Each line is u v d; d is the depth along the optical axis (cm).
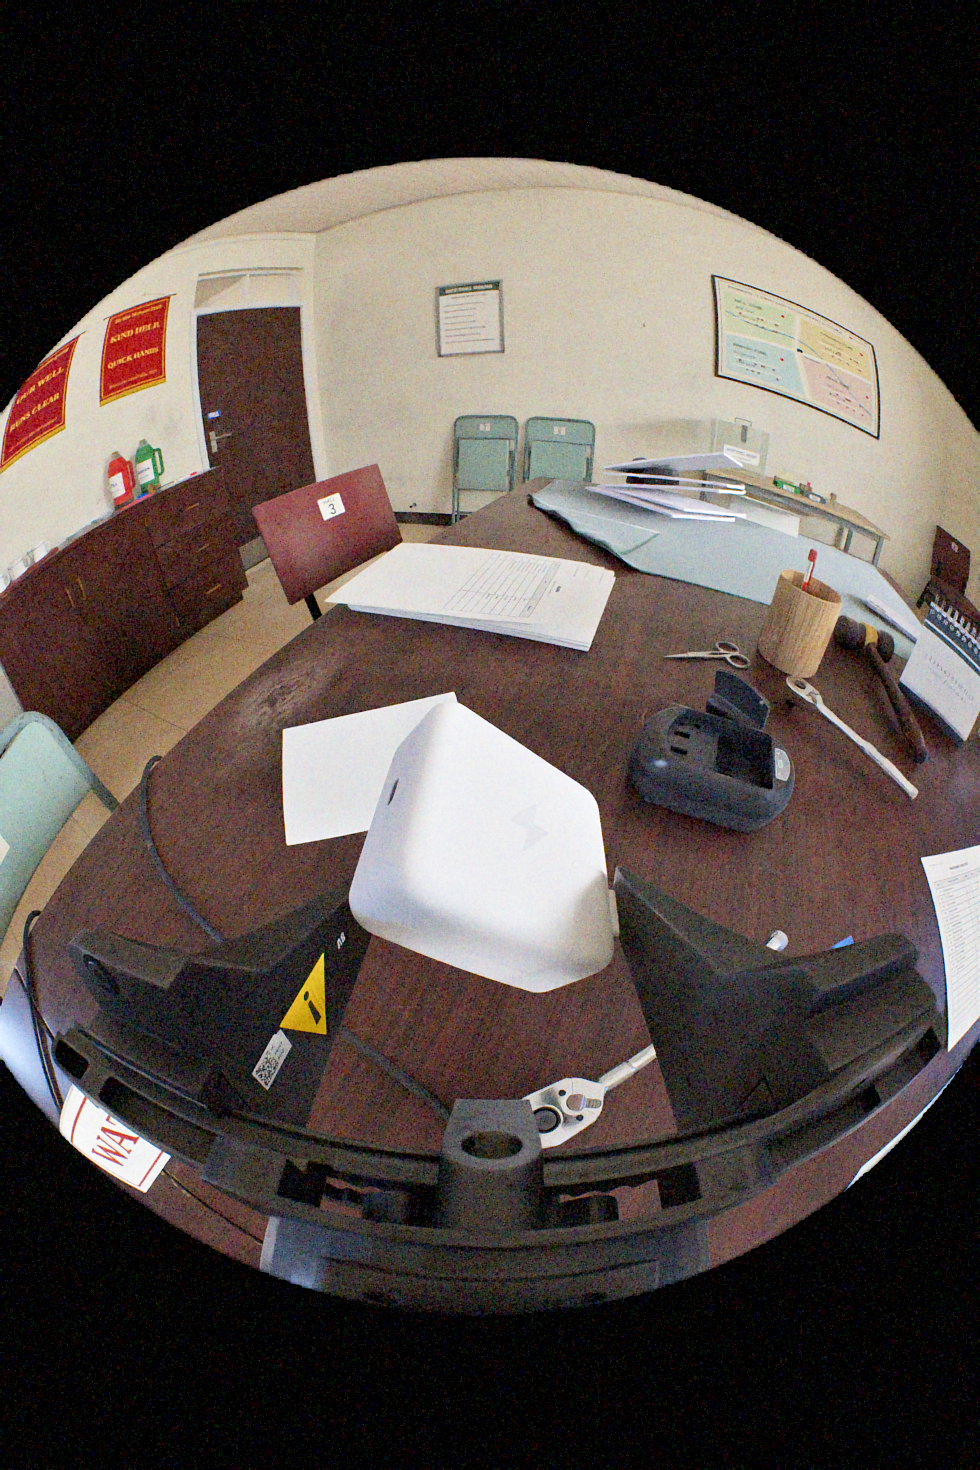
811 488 176.4
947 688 33.0
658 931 8.7
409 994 21.8
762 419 174.5
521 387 221.1
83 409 100.2
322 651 47.0
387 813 10.2
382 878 8.4
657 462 82.2
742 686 30.2
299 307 191.7
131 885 25.4
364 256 161.2
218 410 191.6
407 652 46.1
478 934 8.7
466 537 72.8
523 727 37.3
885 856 25.2
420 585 54.5
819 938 21.7
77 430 105.7
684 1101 6.4
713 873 26.6
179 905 24.8
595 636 47.8
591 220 106.7
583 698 40.0
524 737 36.5
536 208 106.9
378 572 58.2
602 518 81.9
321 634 49.8
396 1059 19.0
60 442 98.8
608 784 32.6
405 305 193.8
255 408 217.5
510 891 9.2
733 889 25.5
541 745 35.8
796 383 144.7
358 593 53.7
